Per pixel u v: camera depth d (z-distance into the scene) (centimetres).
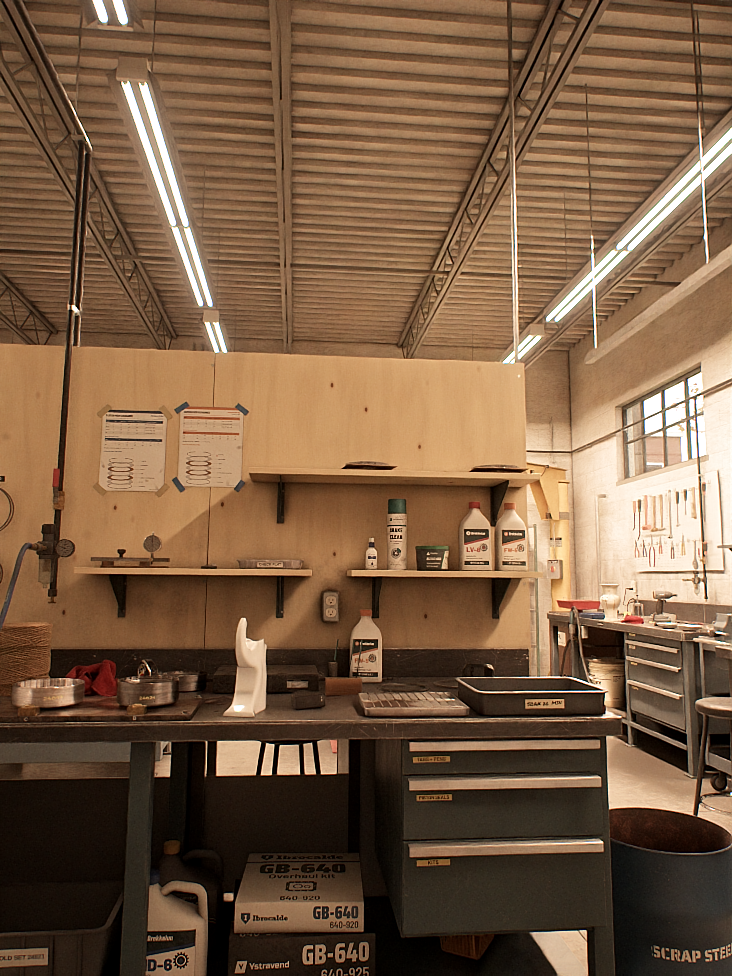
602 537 782.6
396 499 236.0
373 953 179.7
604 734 174.9
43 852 231.3
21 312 782.0
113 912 182.3
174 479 242.4
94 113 441.4
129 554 238.0
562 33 373.6
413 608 244.7
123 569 216.9
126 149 483.2
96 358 245.6
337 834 240.6
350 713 177.6
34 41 204.4
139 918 162.8
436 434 253.6
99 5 243.5
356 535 246.1
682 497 618.1
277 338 855.0
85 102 436.6
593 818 175.2
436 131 457.6
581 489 842.8
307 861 206.1
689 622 558.4
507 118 440.6
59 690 172.2
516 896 171.1
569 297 492.8
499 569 235.7
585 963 227.2
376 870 241.7
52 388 242.9
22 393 241.7
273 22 316.0
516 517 238.9
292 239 612.1
